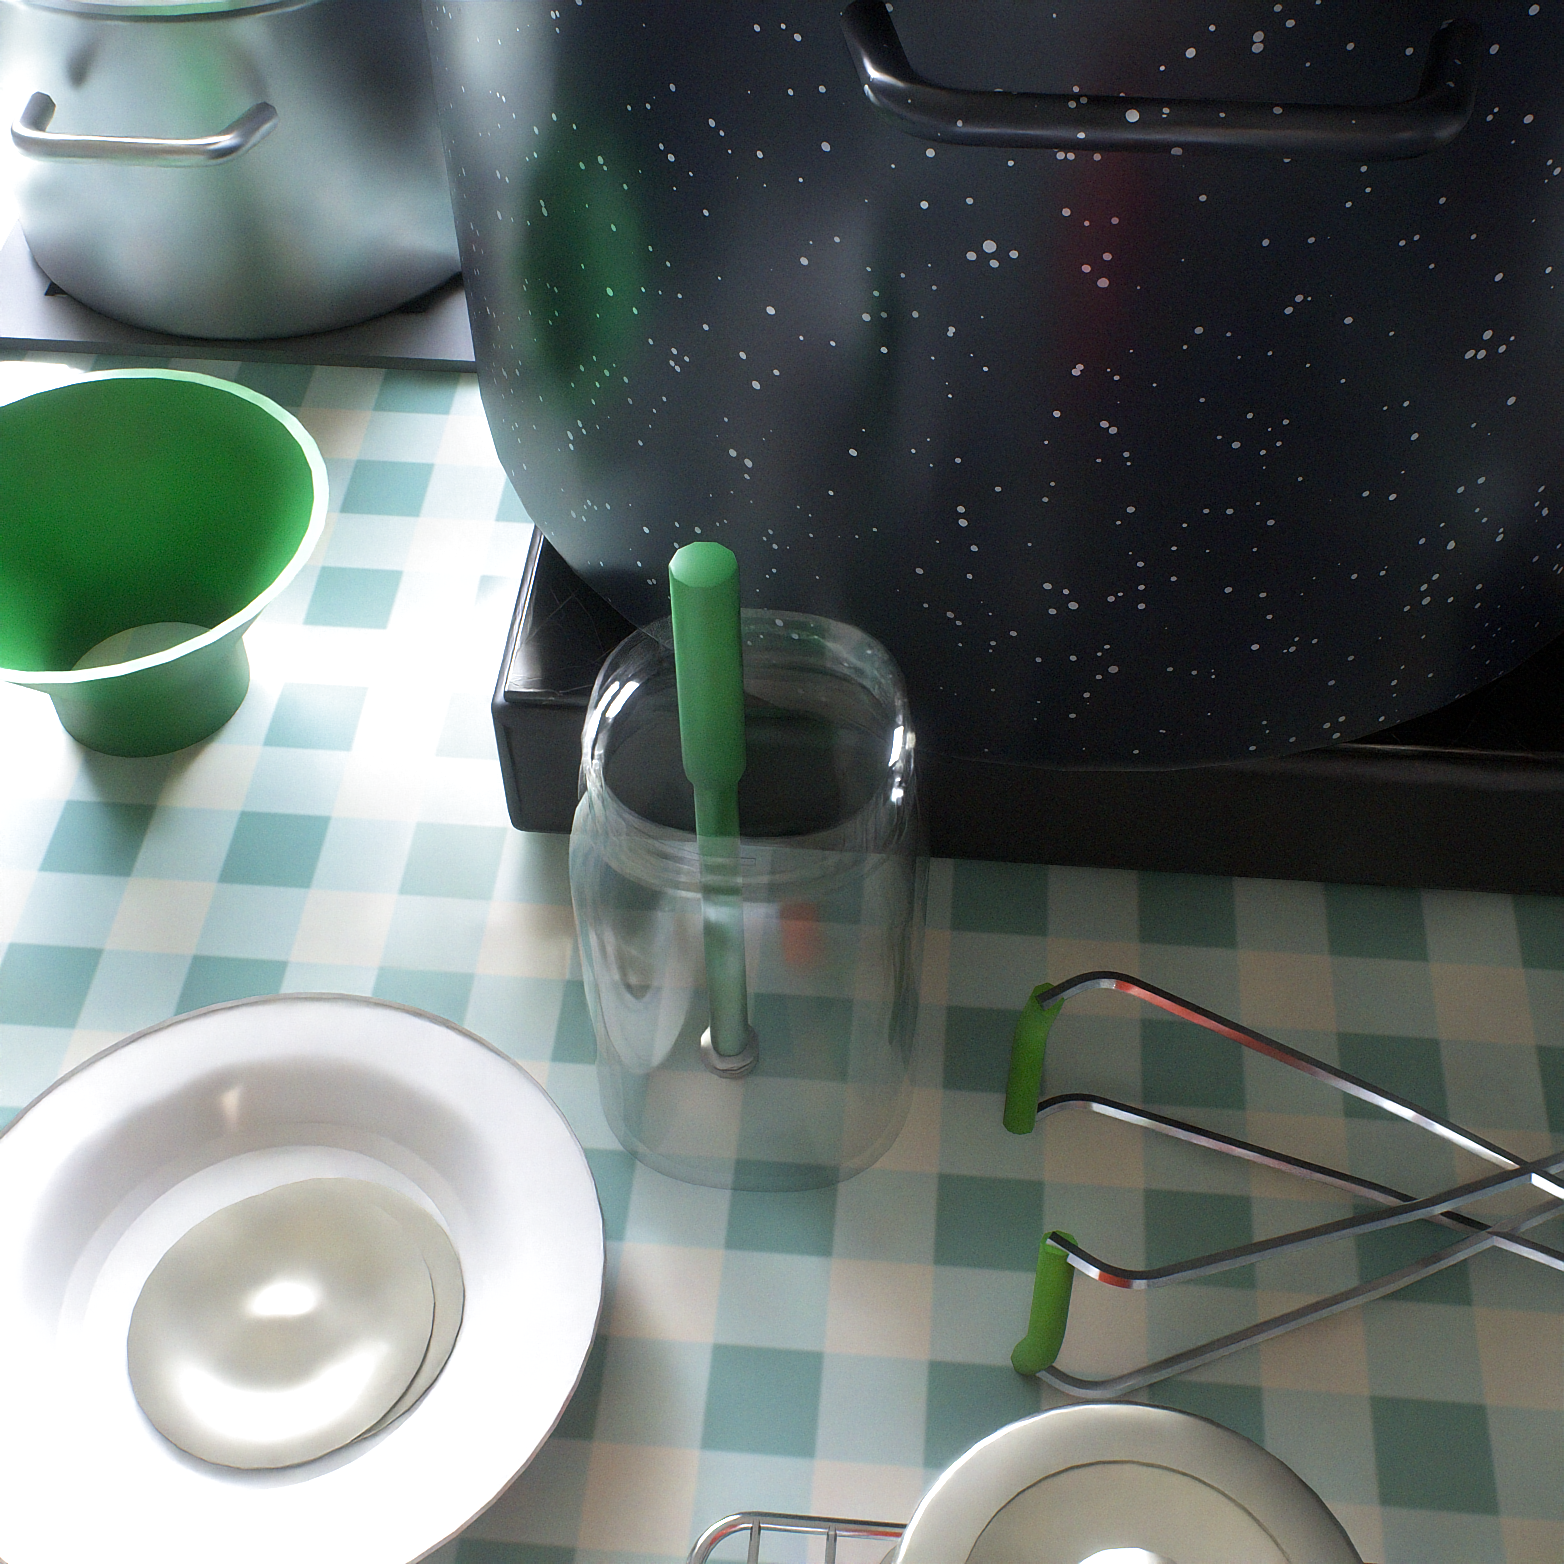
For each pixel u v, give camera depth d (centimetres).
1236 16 36.9
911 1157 53.5
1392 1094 49.3
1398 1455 48.5
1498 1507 47.7
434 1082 52.9
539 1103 52.4
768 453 47.0
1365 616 48.7
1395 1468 48.3
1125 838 56.9
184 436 63.1
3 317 74.7
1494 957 57.3
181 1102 52.9
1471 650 51.5
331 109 68.0
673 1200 52.8
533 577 58.1
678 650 43.2
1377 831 55.8
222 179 68.6
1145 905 58.5
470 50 46.8
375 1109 53.3
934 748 51.9
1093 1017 56.1
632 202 44.5
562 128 44.8
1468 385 44.2
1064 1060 55.3
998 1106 54.4
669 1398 49.5
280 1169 53.0
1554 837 55.3
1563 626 53.9
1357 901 58.5
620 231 45.4
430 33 50.6
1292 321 41.8
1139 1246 51.9
